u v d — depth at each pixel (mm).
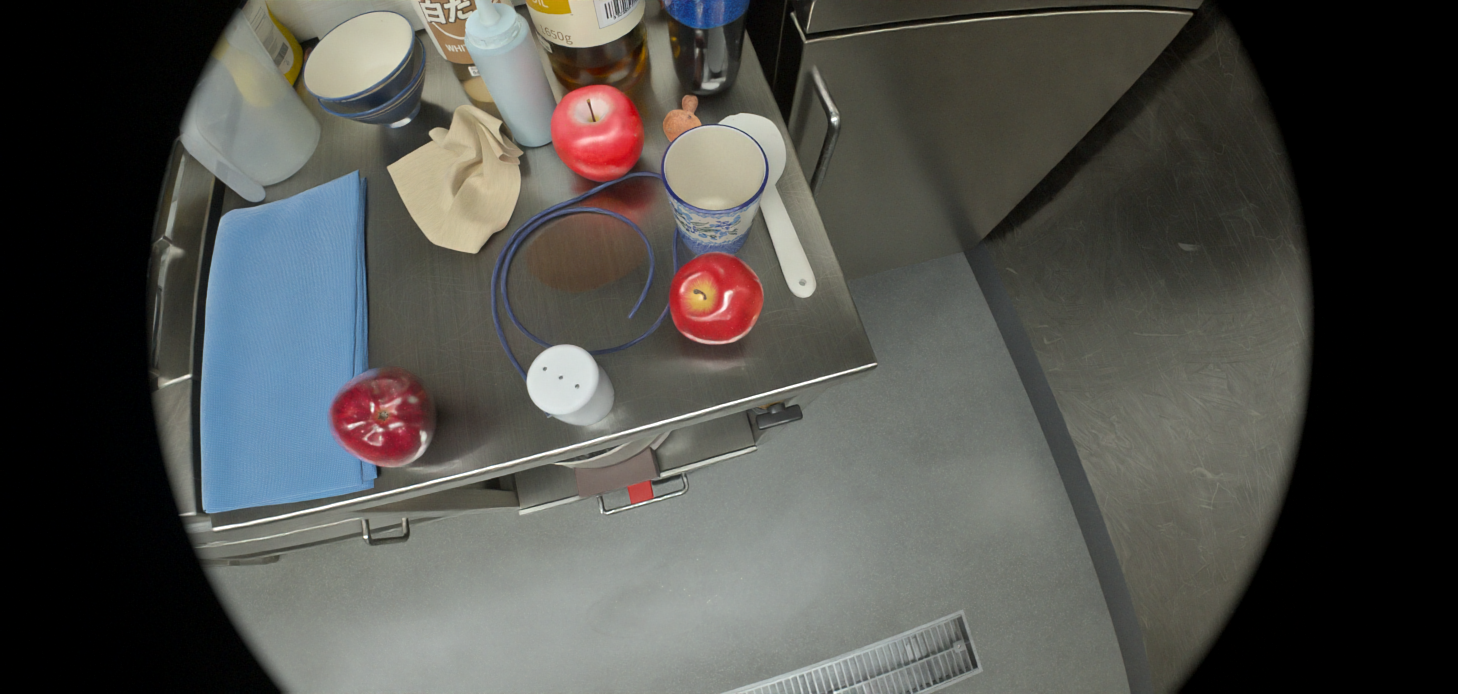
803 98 587
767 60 631
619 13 417
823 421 1249
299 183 463
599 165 419
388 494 372
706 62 456
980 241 1332
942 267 1403
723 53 450
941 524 1175
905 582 1130
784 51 569
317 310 413
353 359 398
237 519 356
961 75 618
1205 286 741
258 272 423
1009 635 1091
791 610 1104
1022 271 1198
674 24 426
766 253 452
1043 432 1254
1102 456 1061
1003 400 1281
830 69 553
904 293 1373
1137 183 826
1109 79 700
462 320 421
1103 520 1090
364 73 463
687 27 420
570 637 1068
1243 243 655
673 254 444
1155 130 761
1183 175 733
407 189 461
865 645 1082
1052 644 1083
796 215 466
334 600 1061
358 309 415
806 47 513
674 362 415
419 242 444
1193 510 834
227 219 430
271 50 462
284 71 486
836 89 587
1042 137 824
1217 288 719
